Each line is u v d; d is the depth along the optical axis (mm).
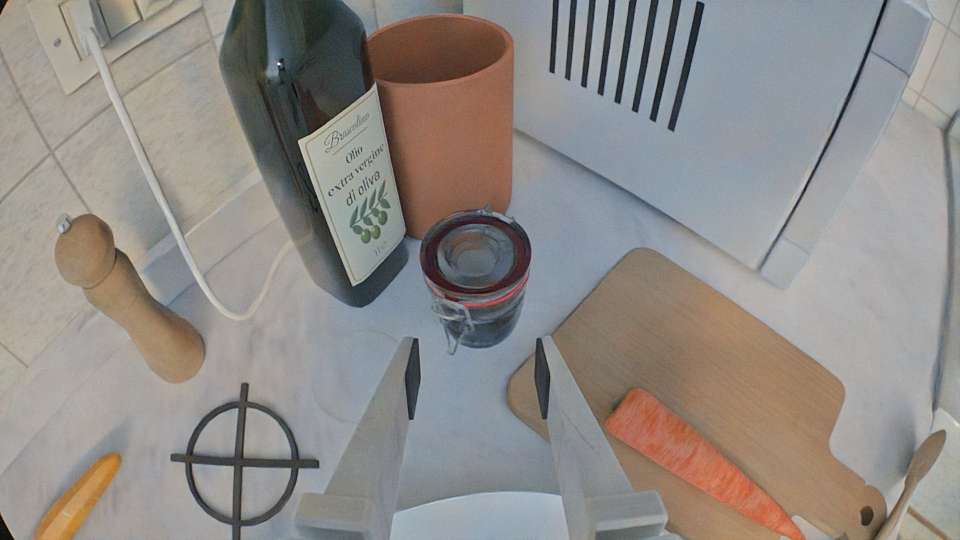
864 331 337
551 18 349
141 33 236
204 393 316
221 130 346
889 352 322
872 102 209
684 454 251
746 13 238
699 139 327
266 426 304
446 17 343
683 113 323
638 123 359
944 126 550
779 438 275
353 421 309
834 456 275
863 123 222
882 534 210
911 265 379
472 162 335
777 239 341
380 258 345
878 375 310
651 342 325
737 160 313
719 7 249
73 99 223
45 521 204
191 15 266
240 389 316
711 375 307
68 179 248
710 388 302
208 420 301
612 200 428
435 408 316
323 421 308
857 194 440
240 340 345
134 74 255
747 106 281
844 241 399
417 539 241
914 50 168
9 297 233
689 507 254
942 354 313
